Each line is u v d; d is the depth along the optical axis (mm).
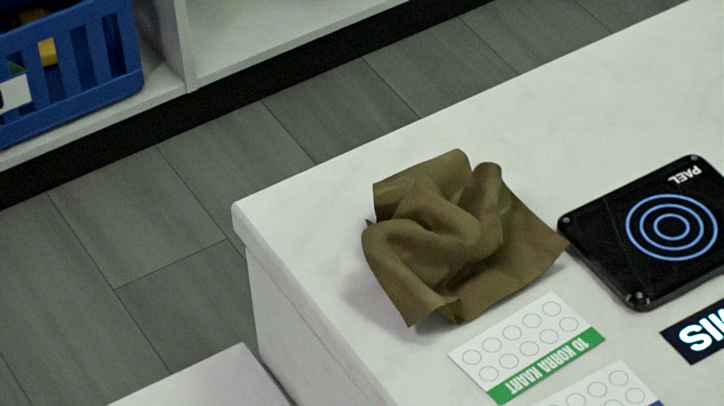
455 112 1324
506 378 1139
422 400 1132
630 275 1183
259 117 2668
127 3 2415
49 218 2537
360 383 1168
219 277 2439
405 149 1298
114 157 2606
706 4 1401
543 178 1269
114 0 2400
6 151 2469
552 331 1165
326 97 2692
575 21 2792
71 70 2437
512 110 1322
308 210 1258
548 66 1356
